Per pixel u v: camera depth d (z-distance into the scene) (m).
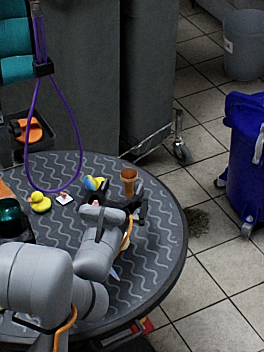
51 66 1.246
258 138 2.158
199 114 2.973
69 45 2.036
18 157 1.767
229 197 2.461
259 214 2.371
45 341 0.956
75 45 2.045
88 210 1.339
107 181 1.498
